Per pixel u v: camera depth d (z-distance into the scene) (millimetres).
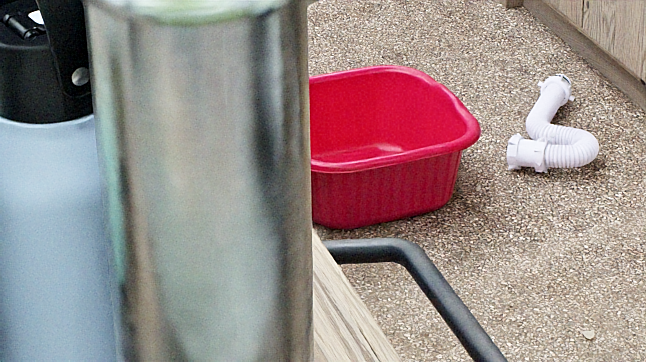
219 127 508
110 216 548
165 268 539
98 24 505
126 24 495
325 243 757
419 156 2409
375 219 2488
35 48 557
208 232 528
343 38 3103
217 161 514
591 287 2334
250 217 529
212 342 552
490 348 679
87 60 559
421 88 2625
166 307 548
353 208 2461
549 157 2581
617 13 2696
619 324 2252
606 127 2750
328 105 2658
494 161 2664
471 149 2703
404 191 2470
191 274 538
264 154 519
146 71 500
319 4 3249
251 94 505
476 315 2290
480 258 2415
